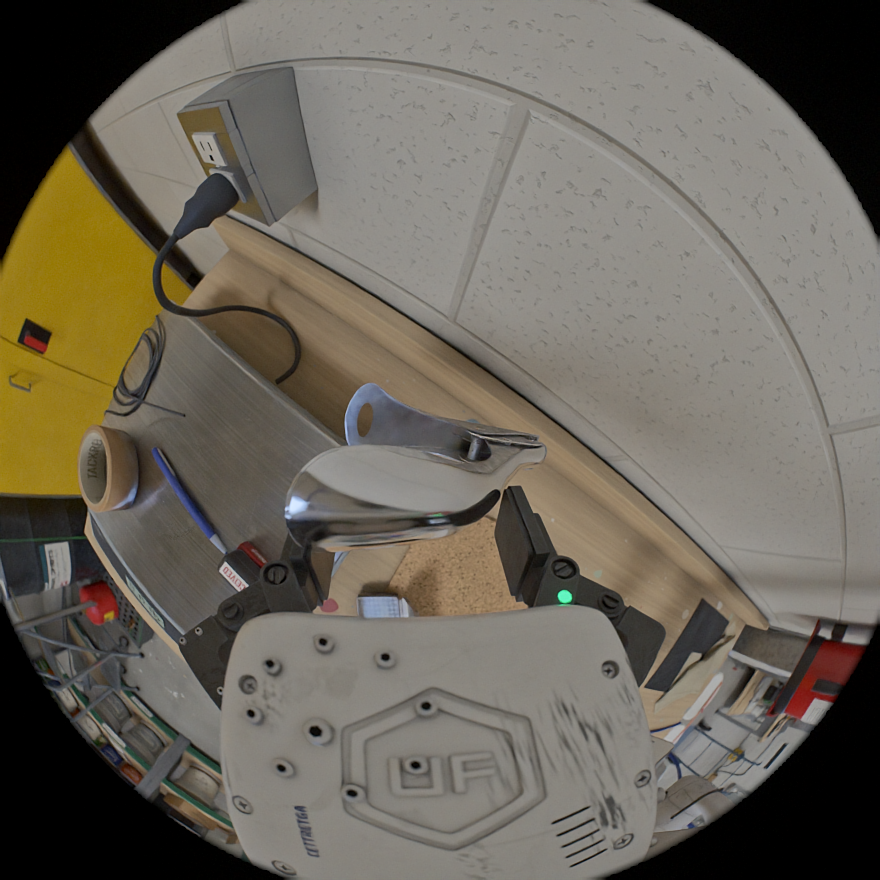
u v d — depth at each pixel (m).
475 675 0.055
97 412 0.699
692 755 1.168
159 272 0.128
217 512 0.245
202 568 0.235
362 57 0.060
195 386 0.255
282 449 0.261
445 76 0.065
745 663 1.207
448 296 0.232
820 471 0.085
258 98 0.071
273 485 0.256
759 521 0.174
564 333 0.187
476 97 0.072
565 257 0.133
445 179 0.126
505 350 0.255
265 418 0.262
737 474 0.163
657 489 0.282
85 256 0.336
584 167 0.082
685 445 0.190
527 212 0.121
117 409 0.236
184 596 0.226
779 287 0.058
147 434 0.241
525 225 0.129
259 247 0.293
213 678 0.054
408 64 0.062
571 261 0.133
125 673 0.784
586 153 0.075
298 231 0.258
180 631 0.236
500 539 0.138
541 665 0.056
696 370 0.131
